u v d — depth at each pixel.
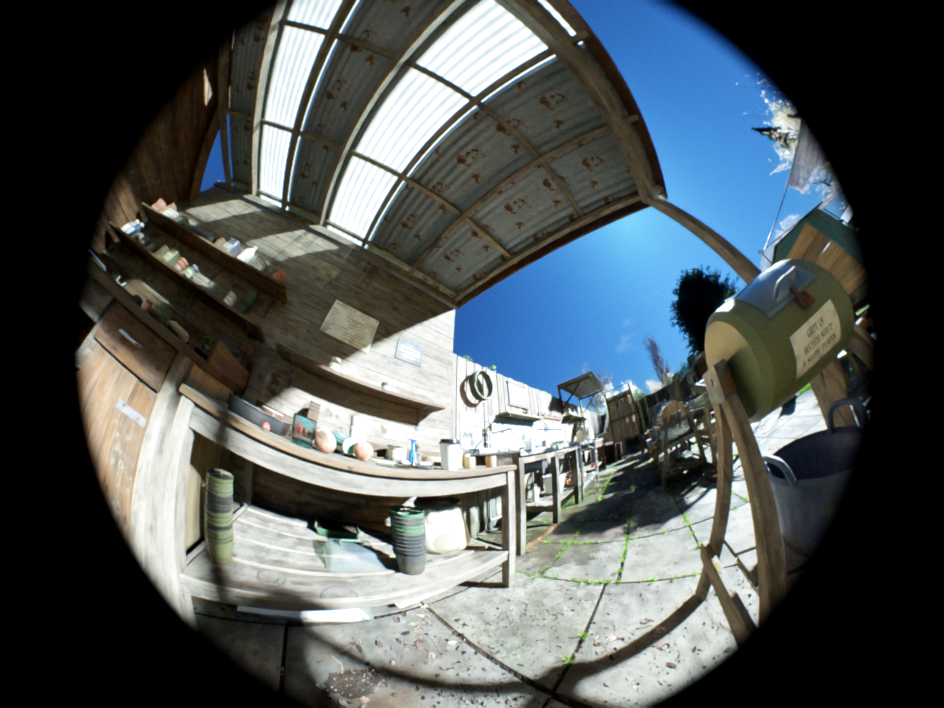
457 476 0.543
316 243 1.047
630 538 0.368
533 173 0.875
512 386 2.458
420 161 0.814
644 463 1.829
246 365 0.416
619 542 0.390
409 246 1.597
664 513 0.374
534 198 1.087
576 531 0.775
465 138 0.657
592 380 3.536
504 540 0.519
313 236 1.027
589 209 1.031
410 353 1.456
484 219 1.323
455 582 0.256
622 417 3.465
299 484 0.447
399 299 1.603
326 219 1.102
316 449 0.347
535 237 1.433
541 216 1.225
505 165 0.850
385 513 0.716
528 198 1.087
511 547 0.483
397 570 0.254
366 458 0.463
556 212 1.153
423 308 1.783
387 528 0.614
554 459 1.411
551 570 0.386
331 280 1.115
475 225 1.352
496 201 1.157
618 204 0.810
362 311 1.268
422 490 0.450
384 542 0.443
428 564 0.339
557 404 3.416
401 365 1.358
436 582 0.227
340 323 1.084
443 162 0.850
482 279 1.846
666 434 0.981
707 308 6.116
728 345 0.115
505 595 0.249
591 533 0.655
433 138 0.596
